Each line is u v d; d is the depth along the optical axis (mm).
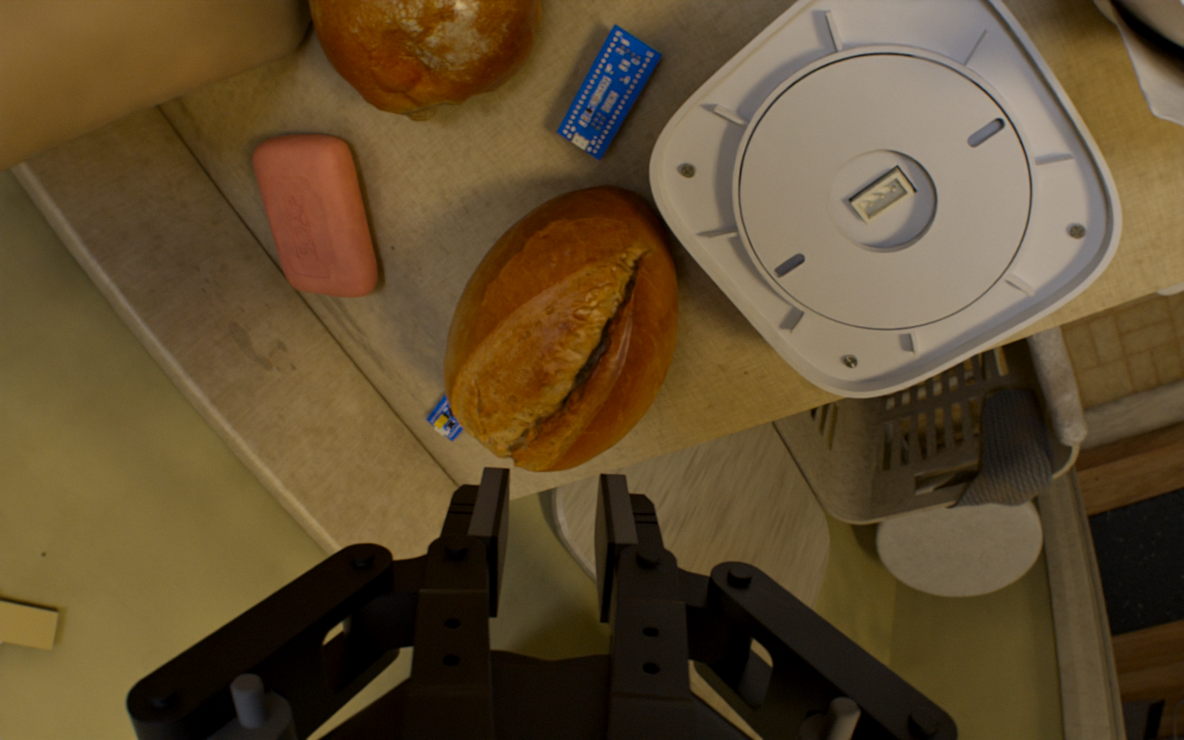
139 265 331
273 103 334
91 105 204
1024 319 225
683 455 647
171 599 312
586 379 277
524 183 313
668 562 138
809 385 322
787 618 122
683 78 259
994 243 213
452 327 297
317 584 119
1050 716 791
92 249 312
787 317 268
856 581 1020
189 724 85
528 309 264
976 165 201
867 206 232
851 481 887
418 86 252
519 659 110
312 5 236
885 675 108
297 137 323
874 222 233
